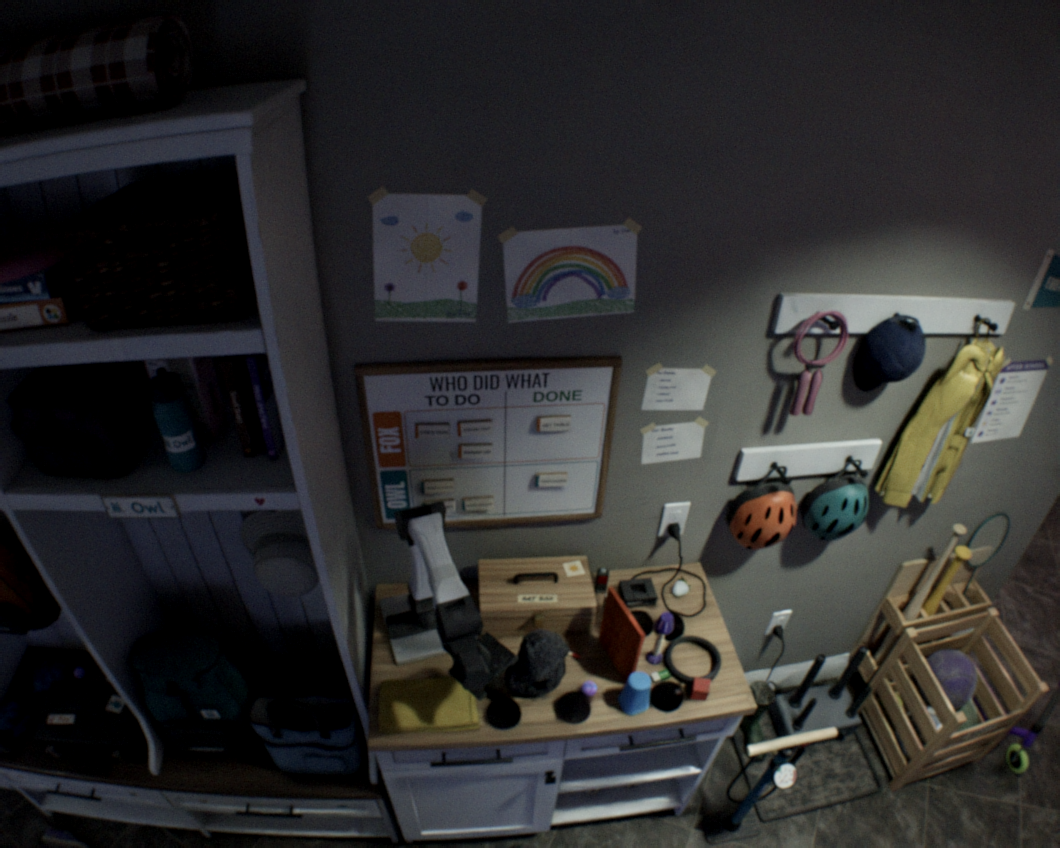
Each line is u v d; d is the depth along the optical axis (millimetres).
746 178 1188
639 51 1041
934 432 1496
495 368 1347
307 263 1120
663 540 1720
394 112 1064
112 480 1069
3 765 1402
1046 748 1875
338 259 1203
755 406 1499
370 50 1000
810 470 1610
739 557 1801
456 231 1197
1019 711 1685
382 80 1031
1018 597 2540
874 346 1359
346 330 1288
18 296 875
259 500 1071
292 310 1005
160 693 1398
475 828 1708
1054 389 1596
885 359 1343
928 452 1531
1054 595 2523
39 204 1040
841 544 1834
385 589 1685
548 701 1416
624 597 1636
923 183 1214
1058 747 1867
